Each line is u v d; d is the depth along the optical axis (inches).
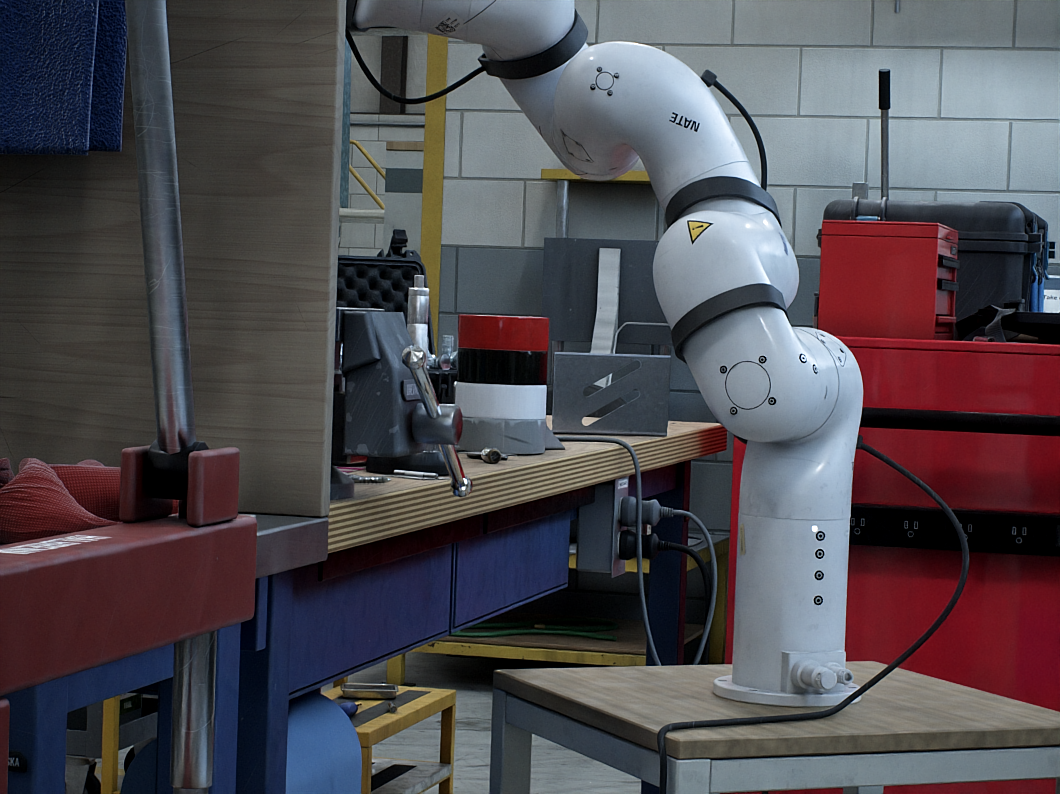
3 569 31.23
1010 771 83.82
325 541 74.85
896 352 133.82
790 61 302.46
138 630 35.23
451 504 92.36
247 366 74.89
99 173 75.84
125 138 75.62
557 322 302.63
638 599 308.64
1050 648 132.33
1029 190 296.20
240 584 38.92
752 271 84.65
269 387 74.74
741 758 80.20
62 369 76.30
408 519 87.40
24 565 31.78
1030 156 296.07
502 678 91.88
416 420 80.99
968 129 297.68
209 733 38.88
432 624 97.57
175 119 75.22
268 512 74.86
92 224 75.94
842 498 87.46
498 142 311.29
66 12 72.10
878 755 81.92
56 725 62.36
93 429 76.11
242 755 80.00
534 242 310.54
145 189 36.65
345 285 131.54
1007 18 296.27
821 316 137.28
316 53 74.12
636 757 81.92
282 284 74.56
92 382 76.08
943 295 141.82
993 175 297.14
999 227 167.77
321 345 74.33
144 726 212.38
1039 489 132.24
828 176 301.75
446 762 218.11
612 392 127.62
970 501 133.11
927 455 133.58
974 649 133.27
